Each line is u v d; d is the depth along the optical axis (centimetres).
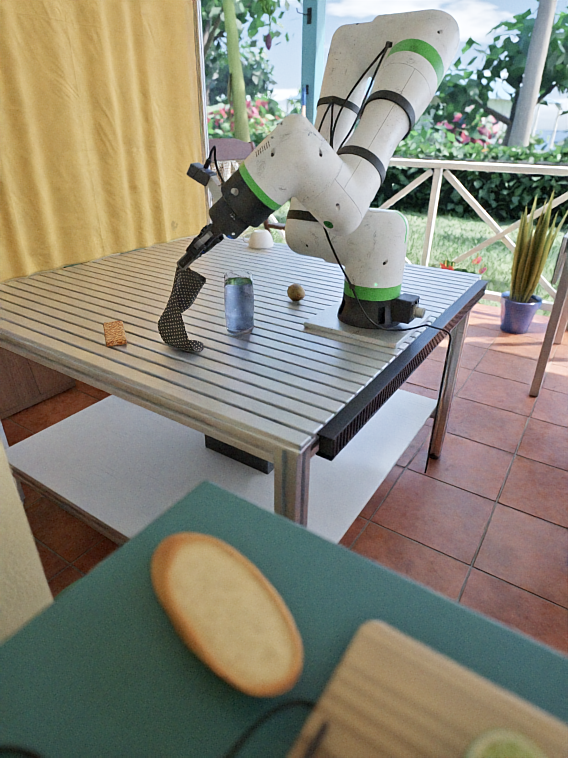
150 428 163.7
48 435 159.5
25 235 147.7
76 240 161.3
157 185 182.7
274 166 82.1
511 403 226.2
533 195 637.4
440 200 709.5
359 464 147.5
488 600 132.7
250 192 85.0
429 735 25.3
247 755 25.6
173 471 143.8
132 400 95.3
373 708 26.4
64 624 32.1
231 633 29.5
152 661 30.0
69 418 168.7
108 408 174.7
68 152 150.4
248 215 87.5
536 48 721.0
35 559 49.9
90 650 30.5
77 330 112.2
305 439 74.6
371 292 108.3
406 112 92.9
